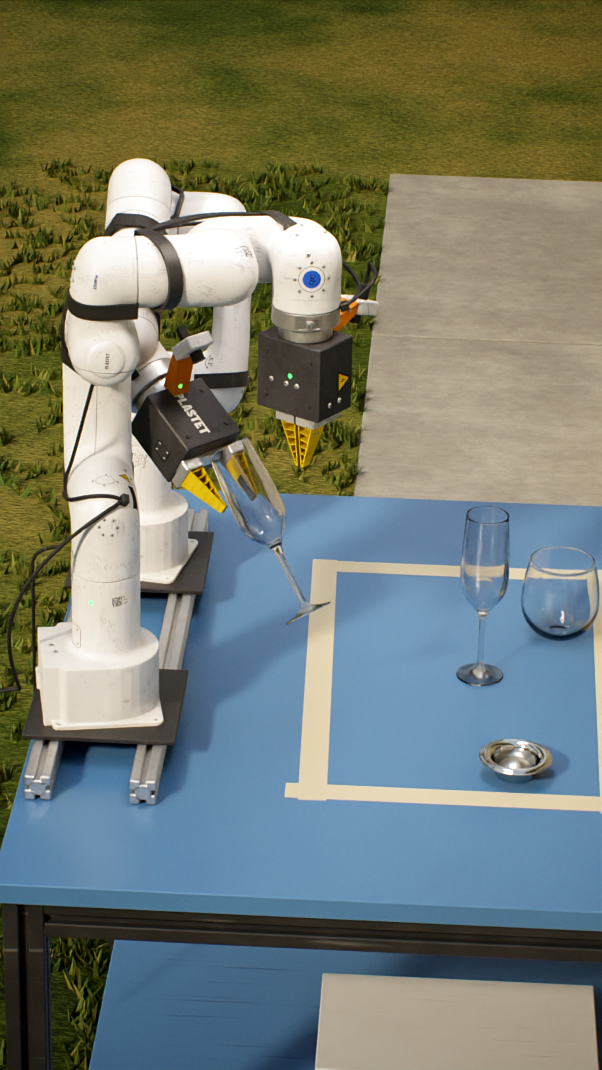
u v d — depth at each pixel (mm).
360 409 6312
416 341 6683
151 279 3198
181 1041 3765
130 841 3234
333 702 3537
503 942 3162
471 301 6926
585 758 3423
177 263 3196
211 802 3315
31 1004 3223
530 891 3156
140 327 3438
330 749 3431
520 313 6860
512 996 3611
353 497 4083
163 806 3305
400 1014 3571
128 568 3346
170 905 3148
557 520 4026
